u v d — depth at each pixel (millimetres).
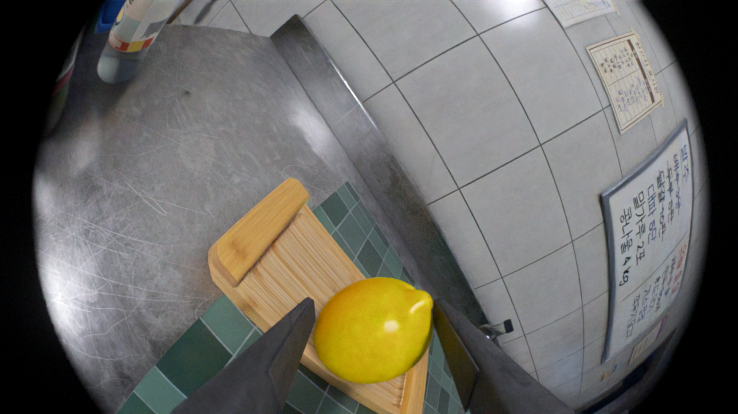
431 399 362
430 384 384
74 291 63
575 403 724
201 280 179
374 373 112
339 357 116
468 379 73
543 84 408
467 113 476
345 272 330
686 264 314
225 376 58
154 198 166
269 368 69
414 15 425
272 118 364
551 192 481
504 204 521
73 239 77
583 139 418
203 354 146
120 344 86
